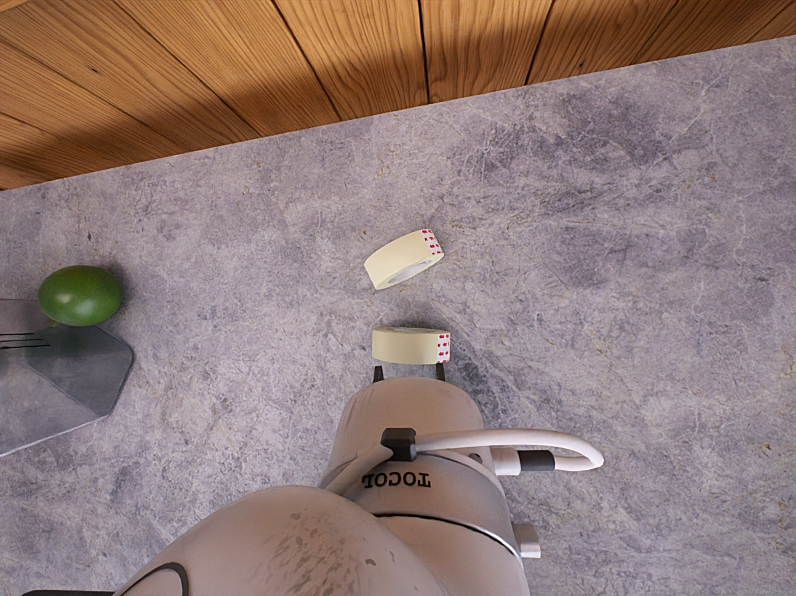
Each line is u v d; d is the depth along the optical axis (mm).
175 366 296
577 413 229
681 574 212
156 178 310
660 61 229
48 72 273
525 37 284
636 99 231
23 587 319
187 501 287
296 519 54
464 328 247
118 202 318
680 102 225
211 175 298
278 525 53
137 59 269
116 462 304
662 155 226
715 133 220
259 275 283
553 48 299
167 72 286
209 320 291
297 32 259
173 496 290
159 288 303
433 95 351
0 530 329
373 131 269
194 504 286
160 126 361
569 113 239
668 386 219
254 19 244
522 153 245
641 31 288
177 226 303
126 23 237
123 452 303
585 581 223
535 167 242
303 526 53
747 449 208
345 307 267
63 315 264
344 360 265
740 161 217
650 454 219
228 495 280
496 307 243
